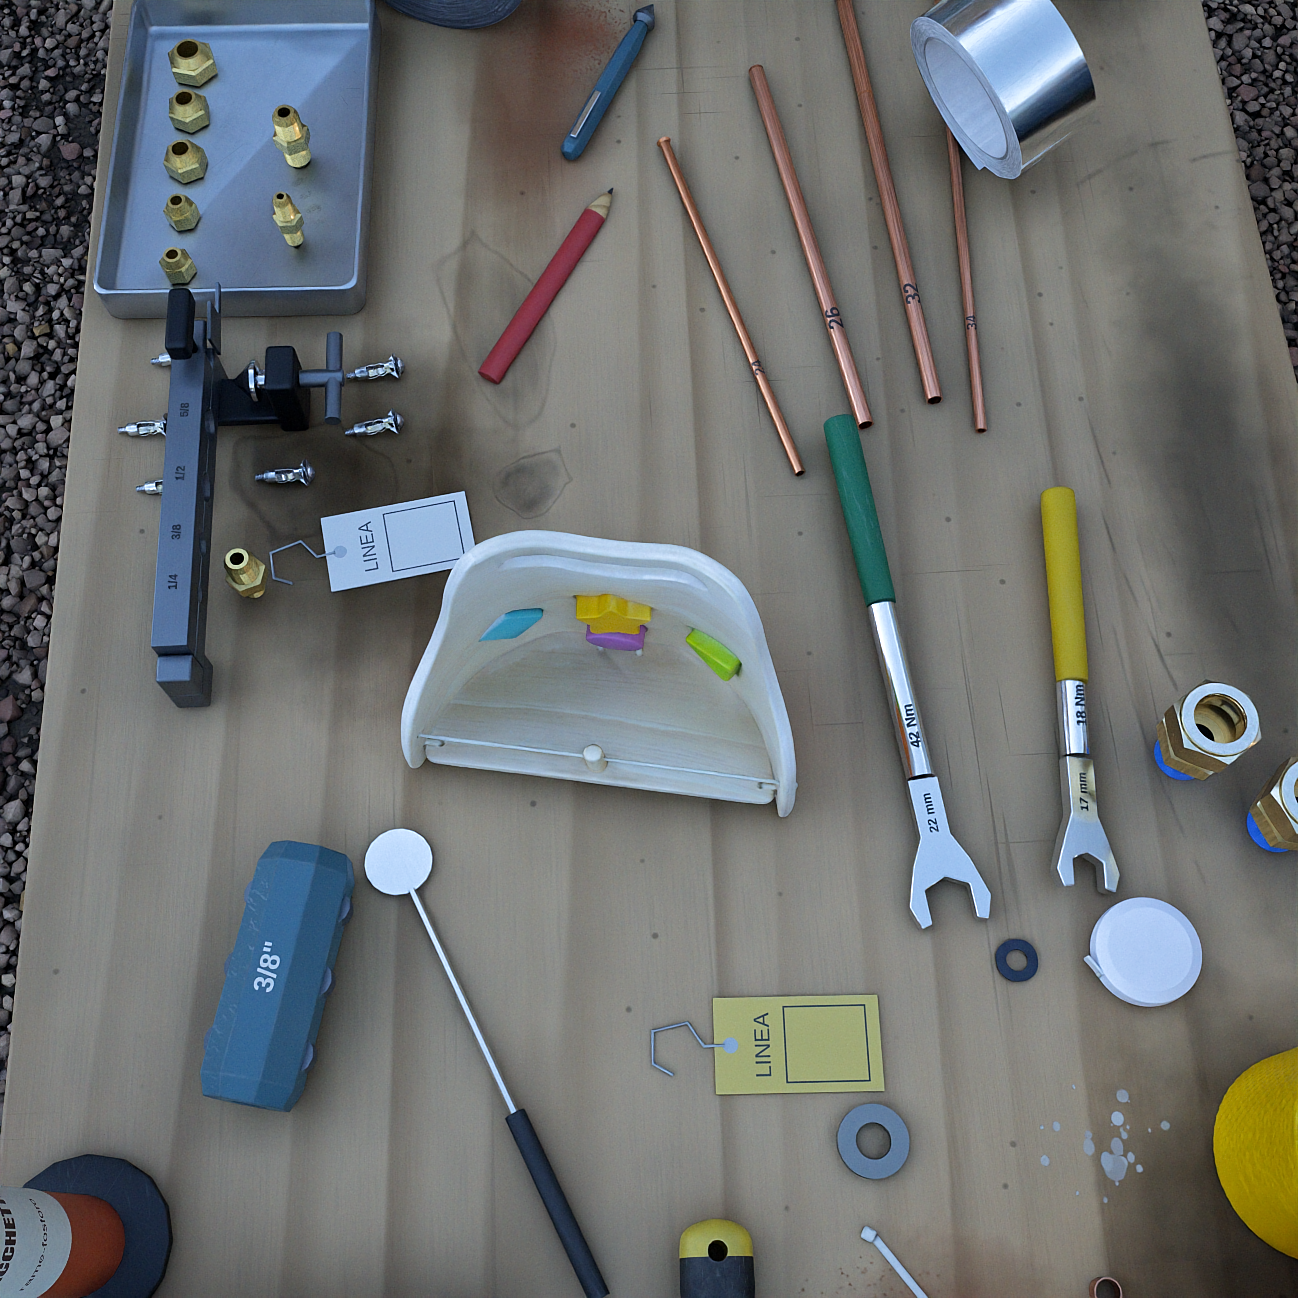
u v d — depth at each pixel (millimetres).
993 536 817
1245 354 860
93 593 804
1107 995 726
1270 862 750
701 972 730
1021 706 781
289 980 685
